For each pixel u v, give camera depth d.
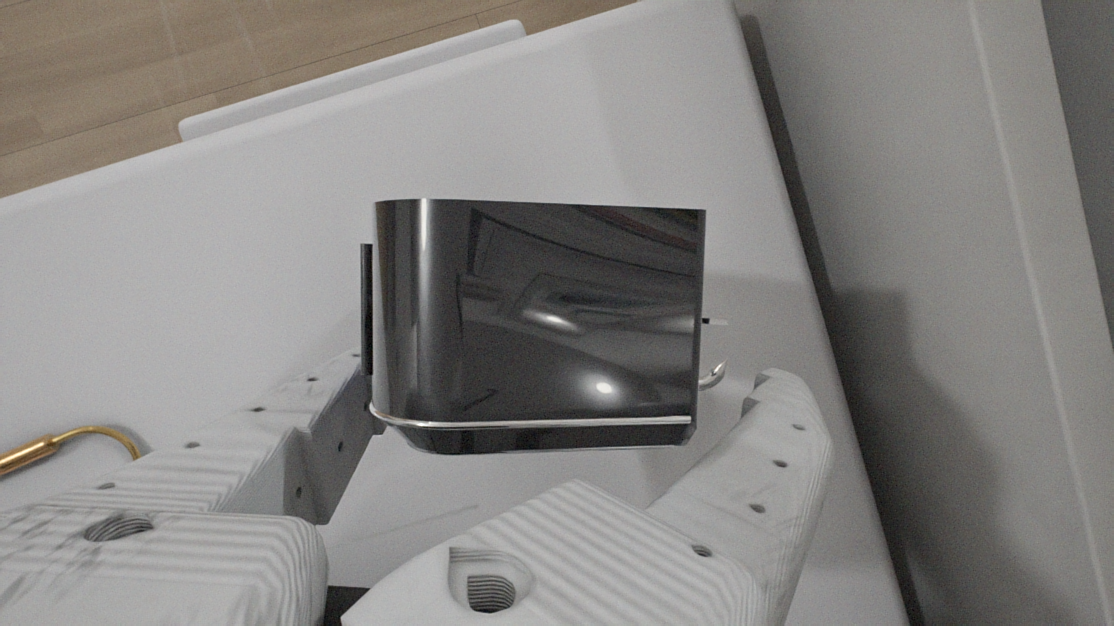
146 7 0.883
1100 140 0.147
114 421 0.152
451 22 0.961
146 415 0.153
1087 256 0.136
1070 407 0.139
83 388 0.150
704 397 0.181
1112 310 0.159
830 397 0.188
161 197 0.149
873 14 0.148
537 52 0.163
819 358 0.186
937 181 0.148
